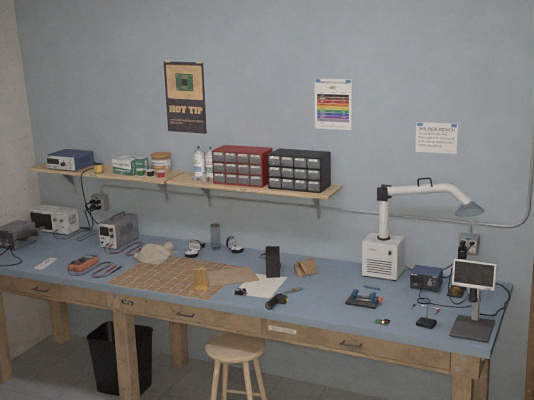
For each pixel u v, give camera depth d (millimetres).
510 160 3794
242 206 4548
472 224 3967
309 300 3815
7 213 4966
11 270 4395
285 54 4154
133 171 4596
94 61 4720
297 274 4139
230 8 4221
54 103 4950
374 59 3947
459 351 3324
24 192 5091
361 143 4106
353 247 4302
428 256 4121
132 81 4640
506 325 4042
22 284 4460
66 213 4919
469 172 3897
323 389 4609
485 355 3277
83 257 4390
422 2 3766
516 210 3850
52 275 4280
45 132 5052
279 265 4100
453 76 3799
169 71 4504
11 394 4707
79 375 4890
